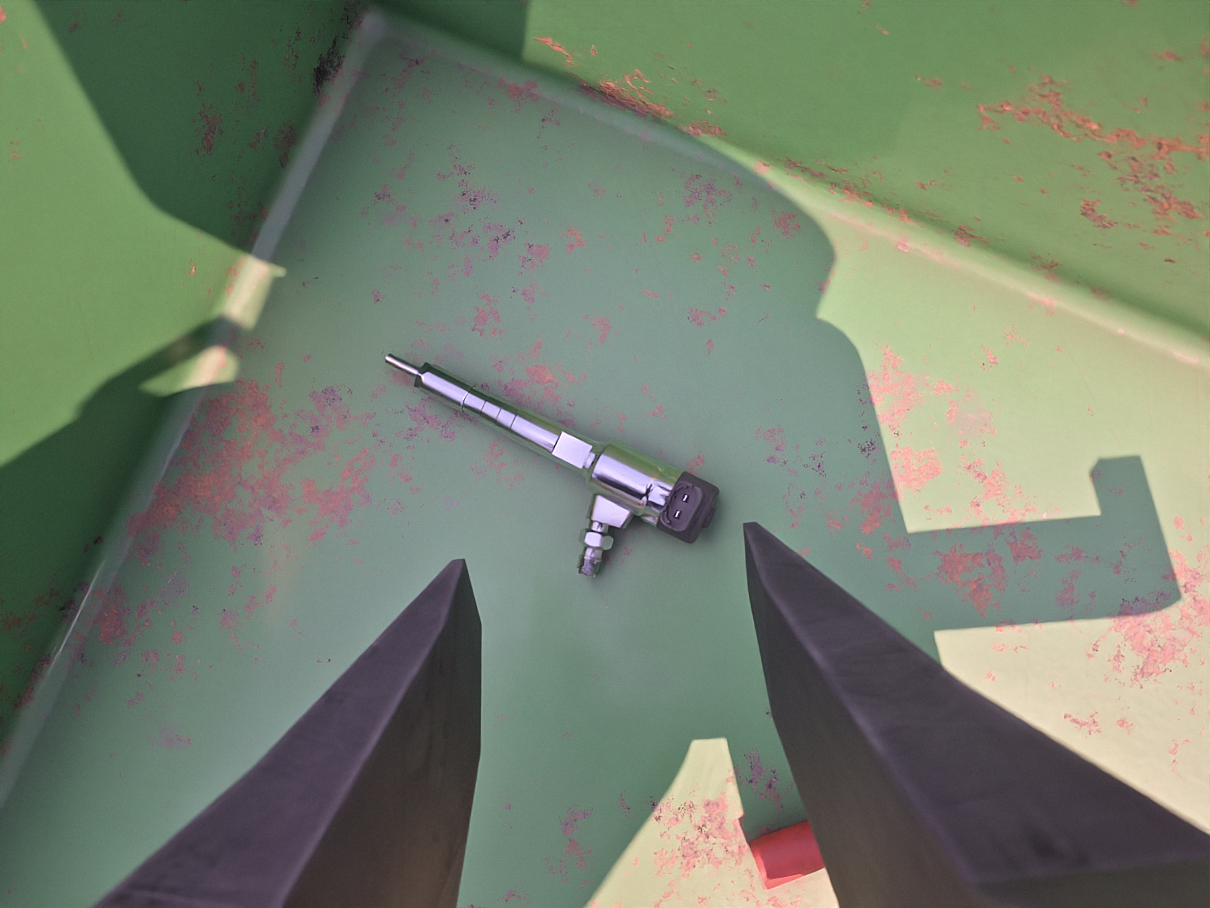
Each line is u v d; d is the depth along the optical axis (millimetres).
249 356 145
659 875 131
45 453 123
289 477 142
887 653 84
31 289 110
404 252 143
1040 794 66
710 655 133
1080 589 128
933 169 116
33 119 101
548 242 141
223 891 67
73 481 131
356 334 143
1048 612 128
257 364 144
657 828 131
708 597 133
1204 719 124
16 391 114
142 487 144
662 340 137
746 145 134
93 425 130
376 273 143
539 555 137
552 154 142
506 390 139
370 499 140
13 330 110
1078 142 97
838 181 132
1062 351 131
